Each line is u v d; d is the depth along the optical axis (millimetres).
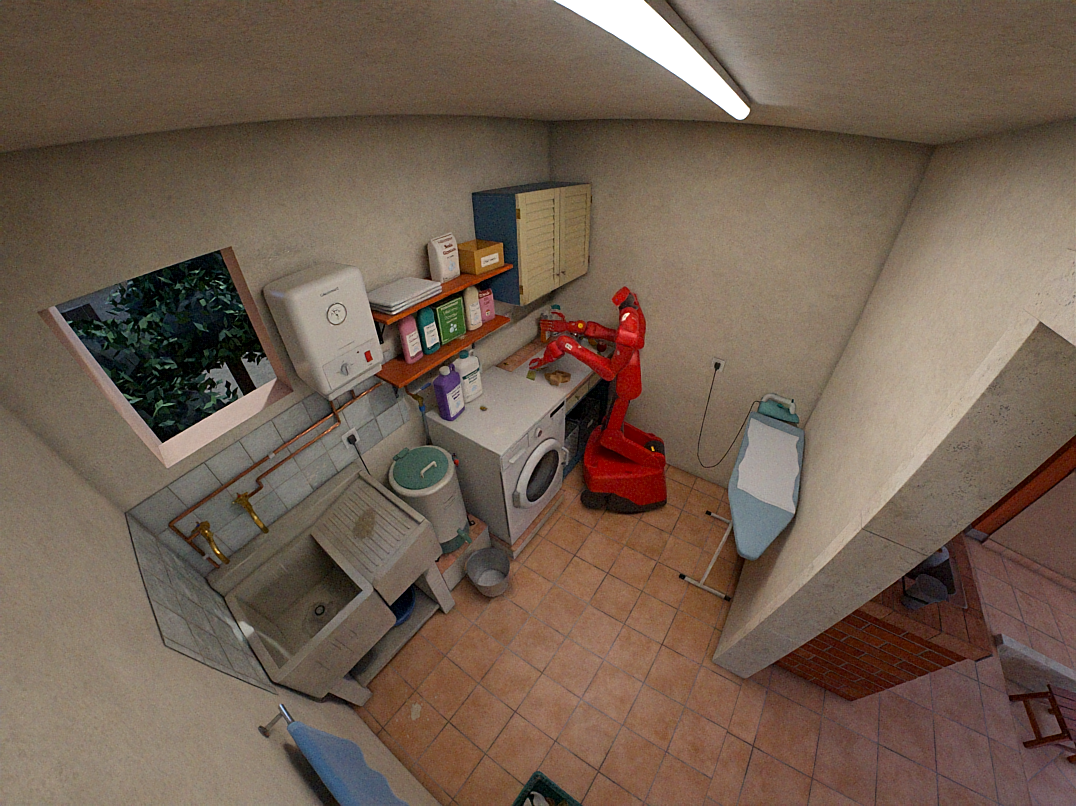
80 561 563
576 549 2390
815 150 1339
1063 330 398
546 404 2031
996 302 580
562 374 2291
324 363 1172
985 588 1838
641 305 2361
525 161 1949
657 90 887
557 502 2626
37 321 635
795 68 524
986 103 480
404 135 1304
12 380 622
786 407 2028
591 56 581
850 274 1524
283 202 1052
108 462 855
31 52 233
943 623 1018
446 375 1805
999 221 618
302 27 345
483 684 1726
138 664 516
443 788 1340
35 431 685
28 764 237
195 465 1094
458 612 2051
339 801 614
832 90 626
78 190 620
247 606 1294
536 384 2182
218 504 1200
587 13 276
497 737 1522
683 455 2827
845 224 1427
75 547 577
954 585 1121
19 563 408
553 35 467
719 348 2193
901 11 267
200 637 814
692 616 1977
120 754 344
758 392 2179
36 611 382
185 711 534
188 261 6461
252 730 683
